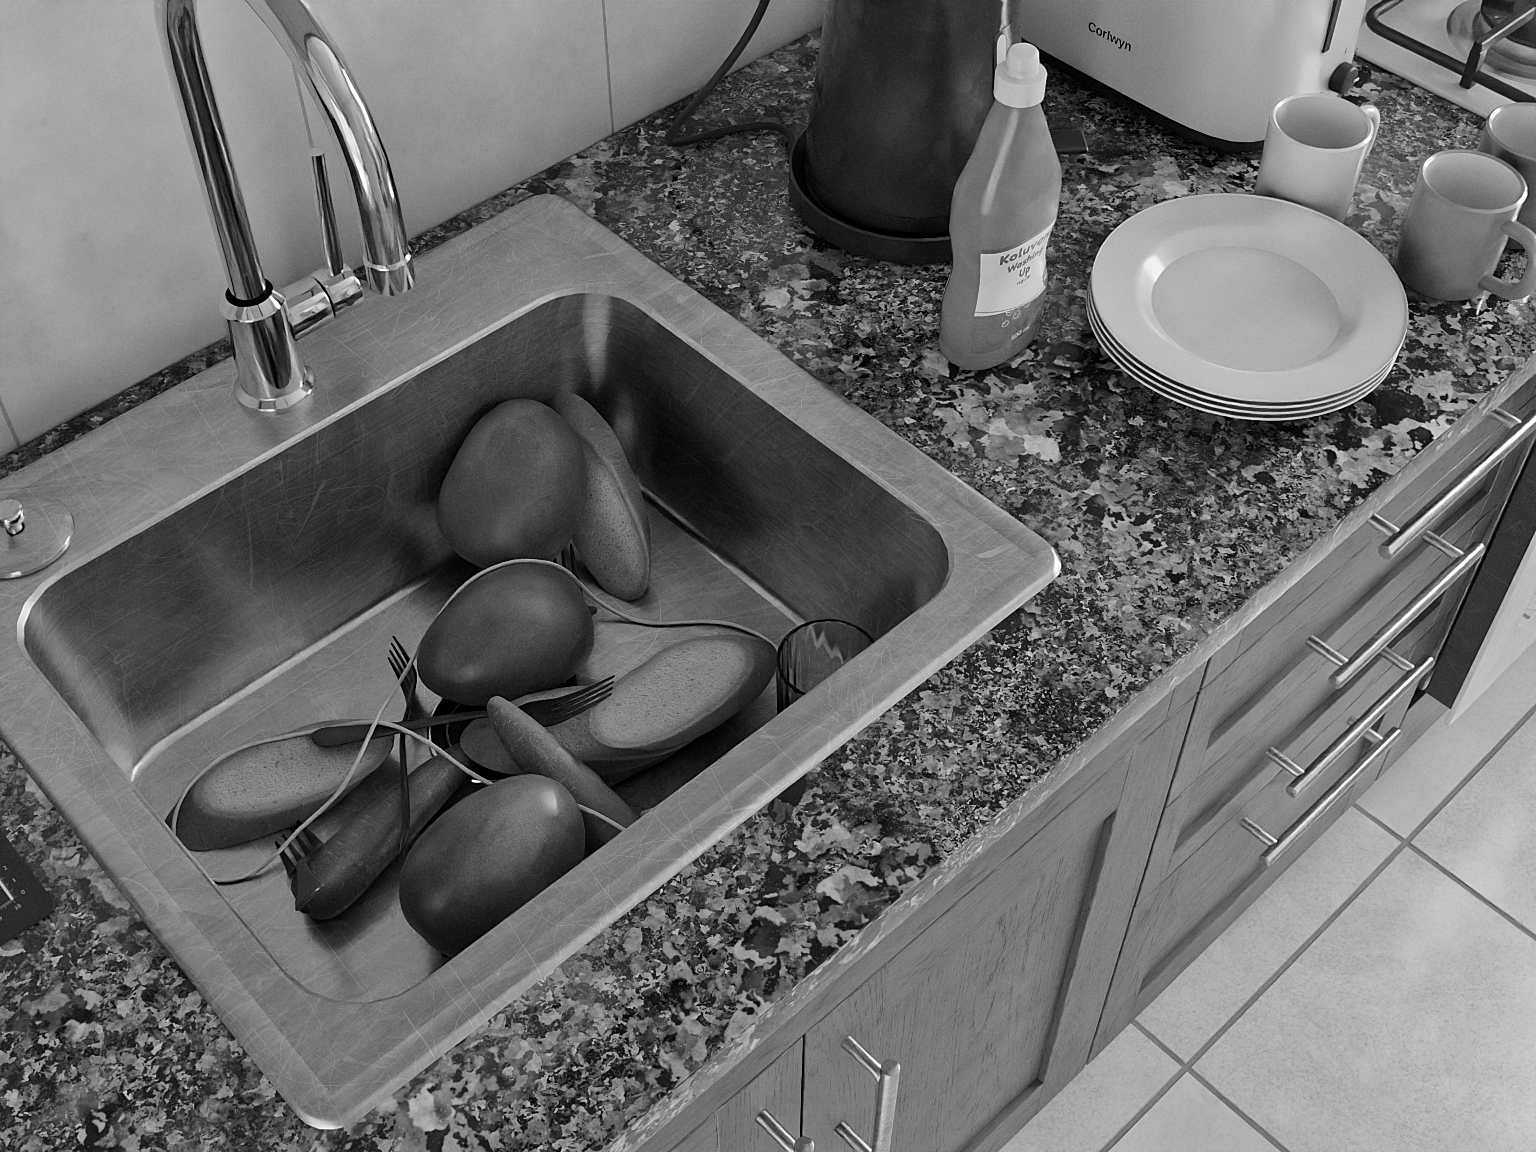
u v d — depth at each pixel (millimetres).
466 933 1024
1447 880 1968
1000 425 1145
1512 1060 1824
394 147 1217
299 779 1145
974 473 1117
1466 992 1877
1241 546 1075
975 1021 1330
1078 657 1019
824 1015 1059
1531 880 1967
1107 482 1111
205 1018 870
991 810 950
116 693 1138
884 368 1182
